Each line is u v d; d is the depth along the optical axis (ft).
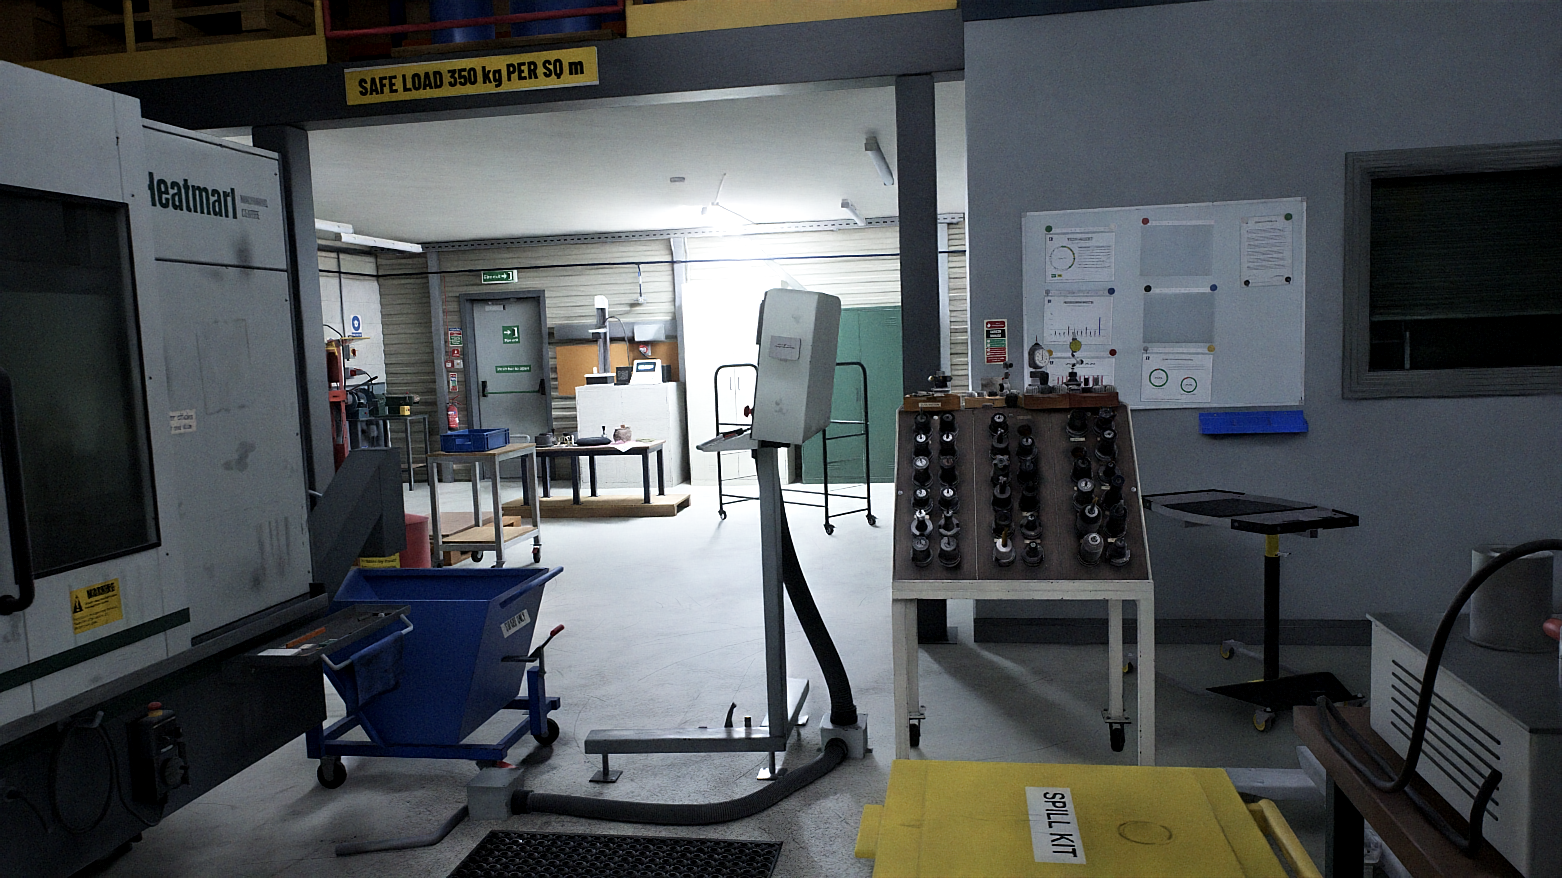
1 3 19.534
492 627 11.786
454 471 40.142
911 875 4.292
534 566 24.061
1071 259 16.040
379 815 11.392
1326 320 15.586
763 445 11.550
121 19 19.215
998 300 16.315
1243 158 15.543
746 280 37.590
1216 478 16.065
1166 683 14.612
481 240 38.691
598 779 12.049
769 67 16.481
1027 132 15.993
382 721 11.849
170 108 18.188
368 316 39.121
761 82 16.525
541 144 20.974
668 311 38.123
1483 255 15.600
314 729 11.865
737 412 35.896
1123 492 10.572
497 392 39.666
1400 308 15.878
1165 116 15.656
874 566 22.702
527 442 24.492
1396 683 4.473
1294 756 12.011
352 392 35.897
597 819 11.094
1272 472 15.926
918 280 16.480
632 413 36.241
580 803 11.098
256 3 18.764
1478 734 3.756
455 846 10.612
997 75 15.979
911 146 16.289
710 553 24.767
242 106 17.970
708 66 16.632
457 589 13.338
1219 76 15.481
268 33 18.912
